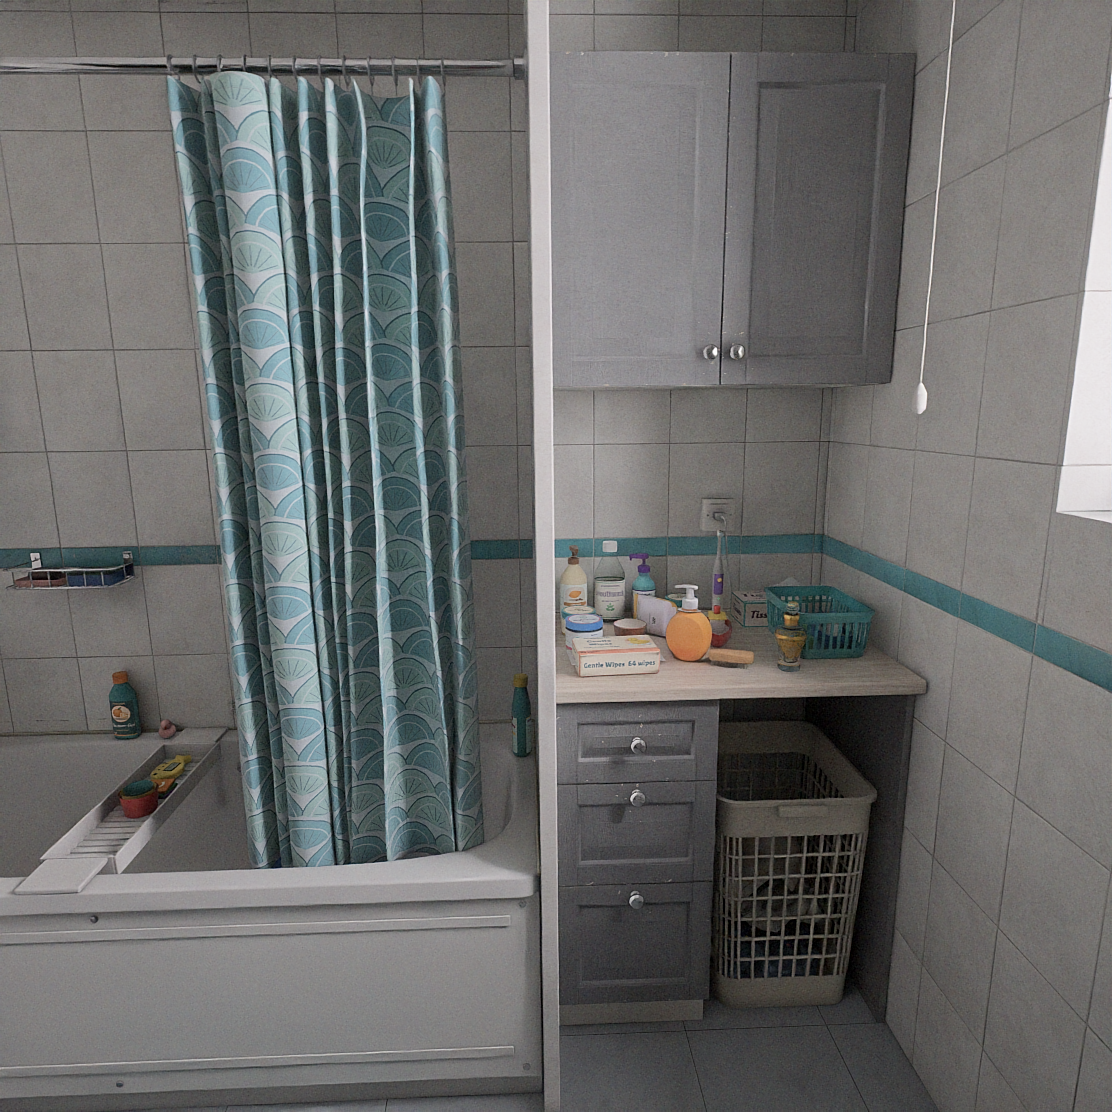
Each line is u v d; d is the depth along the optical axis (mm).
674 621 1583
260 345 1203
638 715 1476
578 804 1511
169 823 1981
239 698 1381
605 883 1550
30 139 1711
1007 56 1196
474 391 1864
